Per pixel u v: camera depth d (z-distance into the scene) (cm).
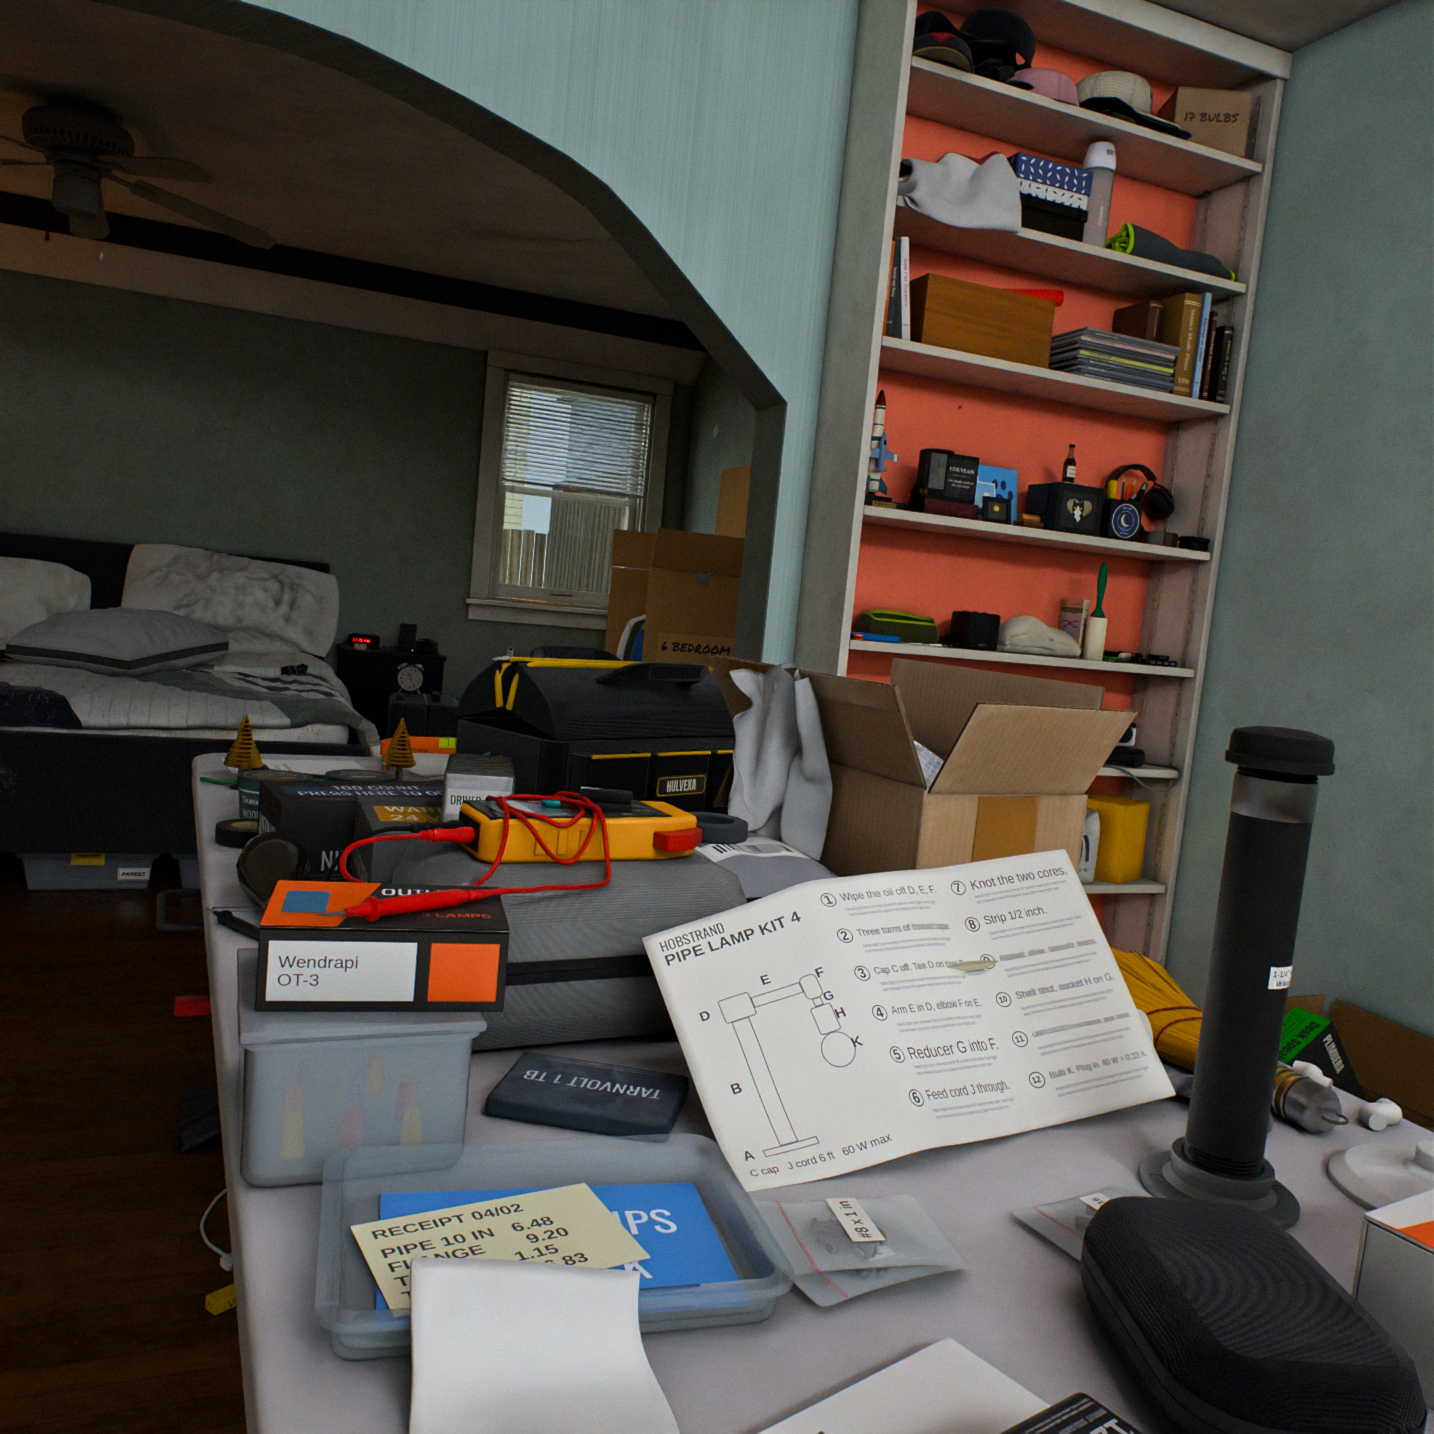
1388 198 248.3
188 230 510.5
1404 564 240.7
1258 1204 65.8
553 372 594.0
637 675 140.2
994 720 96.2
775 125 252.8
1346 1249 63.4
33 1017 260.7
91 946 310.0
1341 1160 72.3
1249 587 277.0
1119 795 310.2
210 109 372.5
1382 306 248.3
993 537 277.0
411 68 224.3
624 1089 71.5
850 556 247.8
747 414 557.4
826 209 259.6
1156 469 301.5
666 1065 79.4
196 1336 159.8
